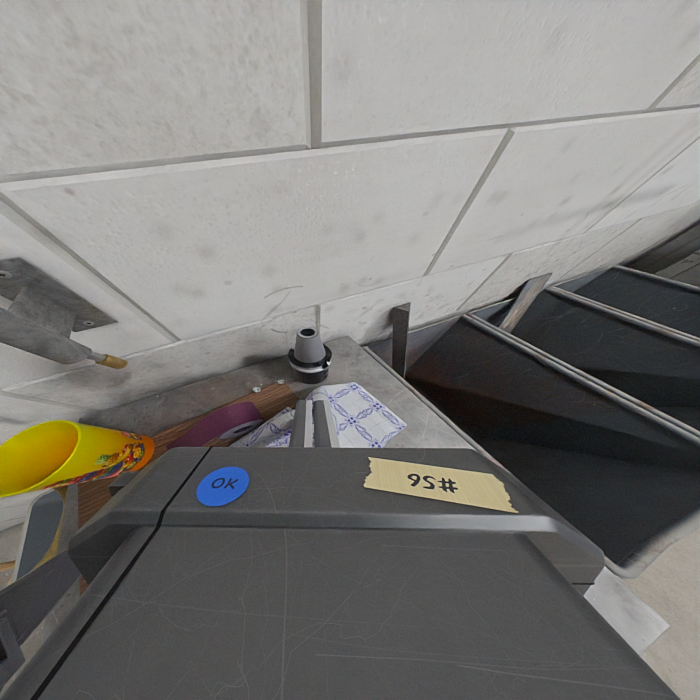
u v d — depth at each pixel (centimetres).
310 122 14.8
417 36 12.9
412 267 33.0
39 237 14.7
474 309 61.3
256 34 10.9
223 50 11.0
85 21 9.2
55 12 8.8
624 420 40.3
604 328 58.0
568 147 24.0
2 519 72.5
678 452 36.5
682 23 17.5
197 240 18.4
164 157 13.5
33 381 25.4
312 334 26.7
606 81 19.3
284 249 22.2
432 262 34.2
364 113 15.1
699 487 31.9
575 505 37.8
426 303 46.2
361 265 28.5
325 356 30.5
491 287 51.5
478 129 19.0
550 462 50.6
